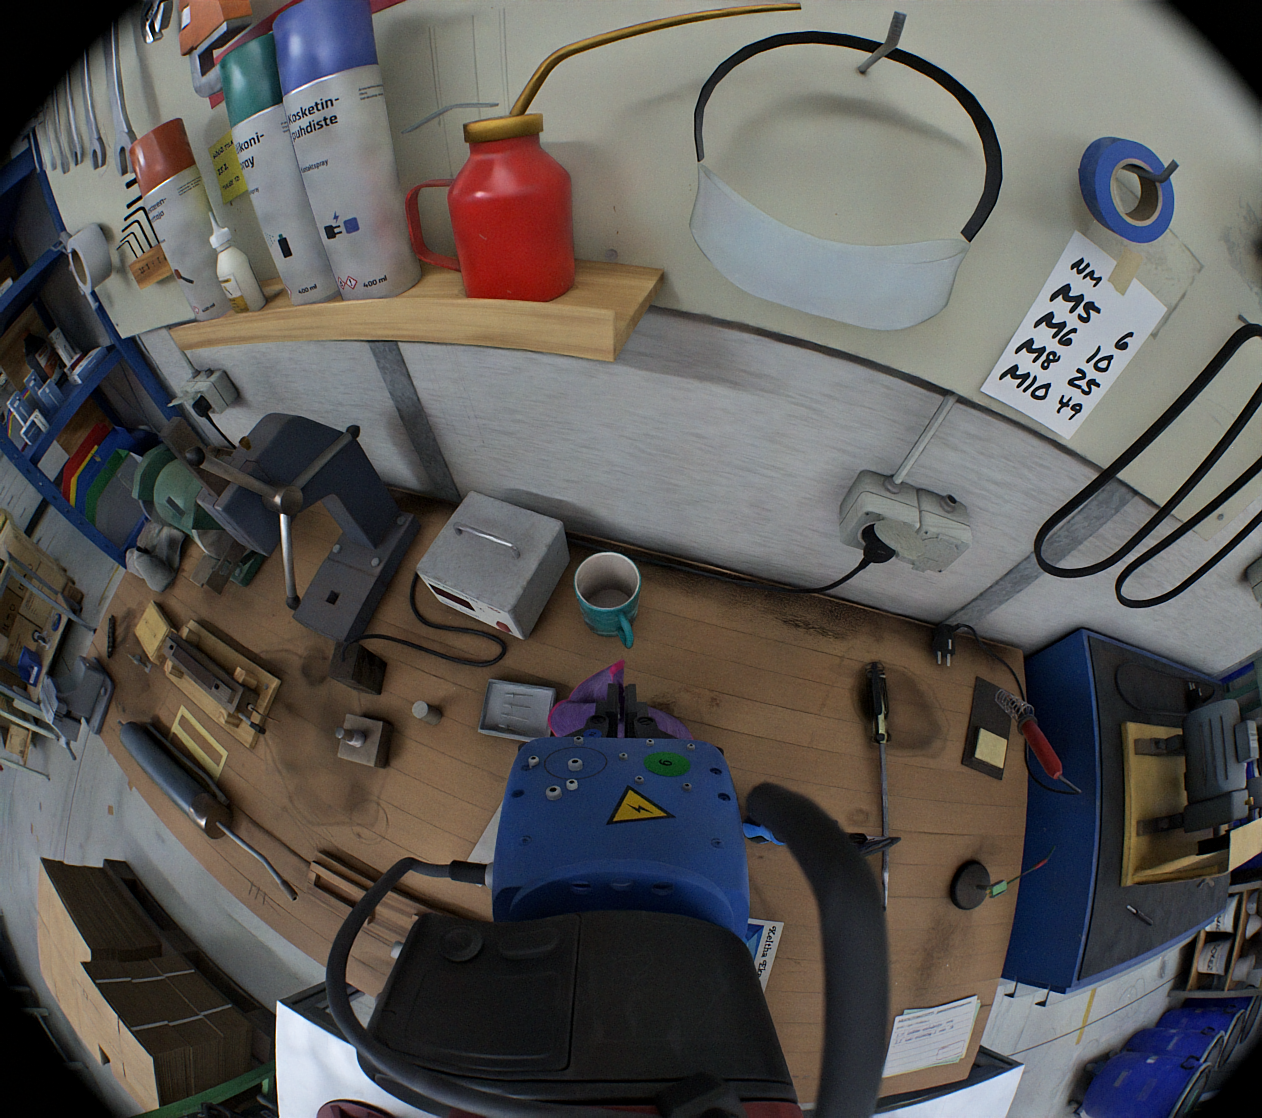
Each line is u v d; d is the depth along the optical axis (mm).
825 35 89
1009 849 442
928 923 401
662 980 70
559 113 181
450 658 552
